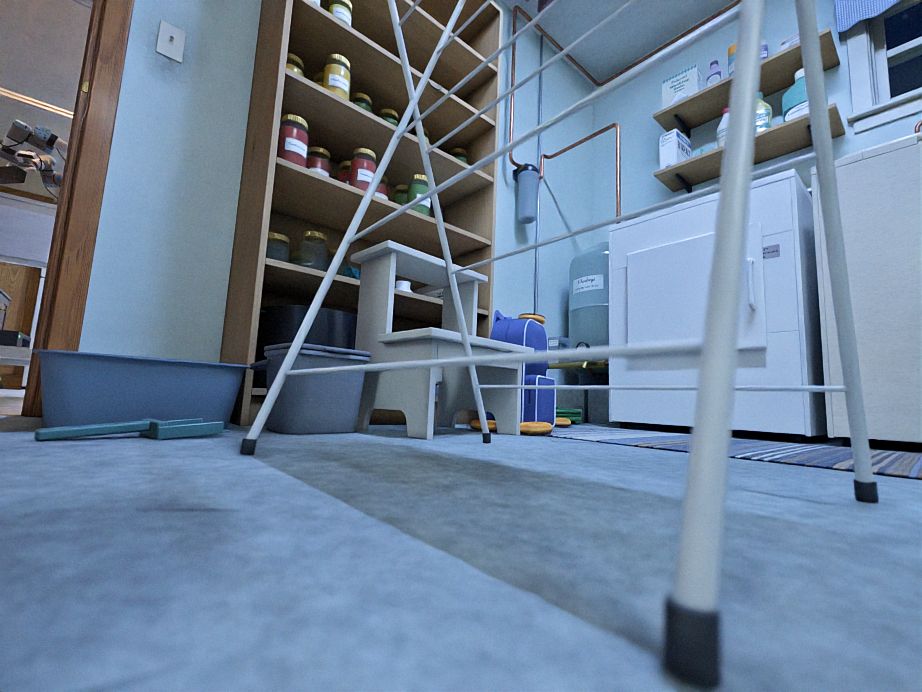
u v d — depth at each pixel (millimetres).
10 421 934
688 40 296
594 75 2969
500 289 2277
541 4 910
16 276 4396
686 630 140
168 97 1325
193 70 1375
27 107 3581
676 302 1615
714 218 1567
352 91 1635
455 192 1872
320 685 130
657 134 2648
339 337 1293
